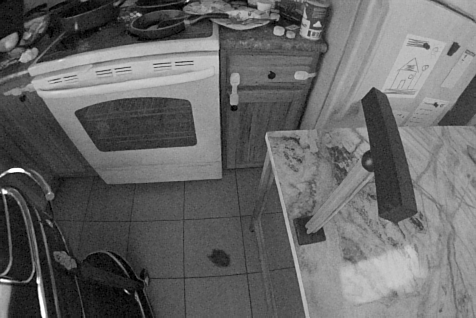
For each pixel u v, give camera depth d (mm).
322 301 363
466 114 1468
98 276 550
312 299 366
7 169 440
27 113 783
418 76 694
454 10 511
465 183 544
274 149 576
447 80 702
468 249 411
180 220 1241
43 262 329
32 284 295
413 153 604
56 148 1011
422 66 654
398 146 197
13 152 820
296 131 620
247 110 971
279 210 1316
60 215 1164
